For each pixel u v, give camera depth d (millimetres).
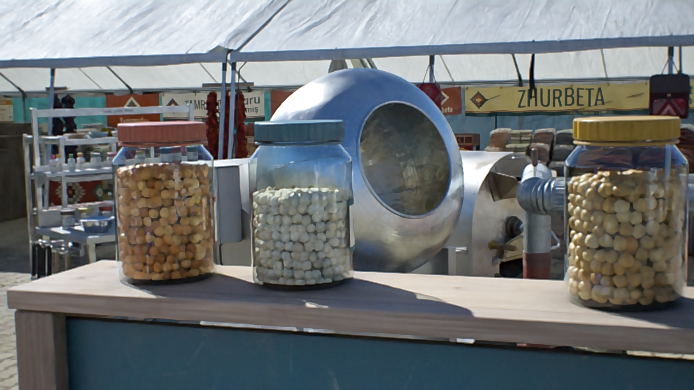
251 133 11679
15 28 11297
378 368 761
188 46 9576
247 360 800
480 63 12694
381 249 3811
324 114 3789
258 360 797
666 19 8221
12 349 6162
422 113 4010
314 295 790
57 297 830
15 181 12654
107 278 884
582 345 684
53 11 11737
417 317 722
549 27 8633
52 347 839
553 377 715
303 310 753
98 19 10848
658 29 8053
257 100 14232
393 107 4411
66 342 855
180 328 818
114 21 10739
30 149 12925
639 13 8454
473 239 5129
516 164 5353
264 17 9953
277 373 792
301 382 786
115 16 10880
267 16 9976
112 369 846
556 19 8800
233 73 9238
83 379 857
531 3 9326
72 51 10011
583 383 708
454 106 13261
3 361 5890
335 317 745
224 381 810
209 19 10333
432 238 3946
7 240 10822
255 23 9809
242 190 4235
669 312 706
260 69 13760
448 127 4136
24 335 846
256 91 14291
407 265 3934
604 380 703
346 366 770
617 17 8506
